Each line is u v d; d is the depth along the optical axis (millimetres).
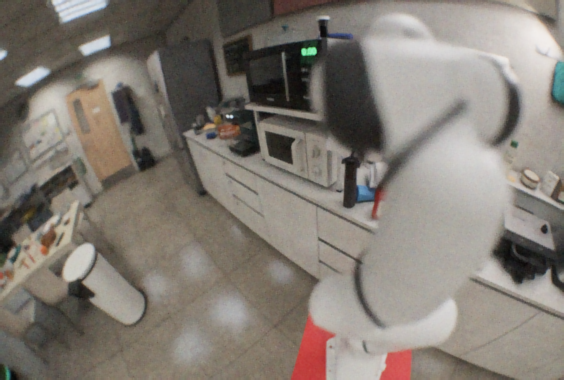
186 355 940
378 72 126
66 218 1080
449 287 117
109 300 884
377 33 186
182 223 2083
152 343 962
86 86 2052
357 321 218
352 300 228
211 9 1601
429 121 125
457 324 632
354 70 128
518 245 422
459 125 119
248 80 918
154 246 1793
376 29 186
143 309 1170
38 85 1241
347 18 922
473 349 598
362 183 964
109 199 2628
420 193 110
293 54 670
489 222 87
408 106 124
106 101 2469
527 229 445
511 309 406
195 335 1079
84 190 2359
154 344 959
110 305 889
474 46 581
